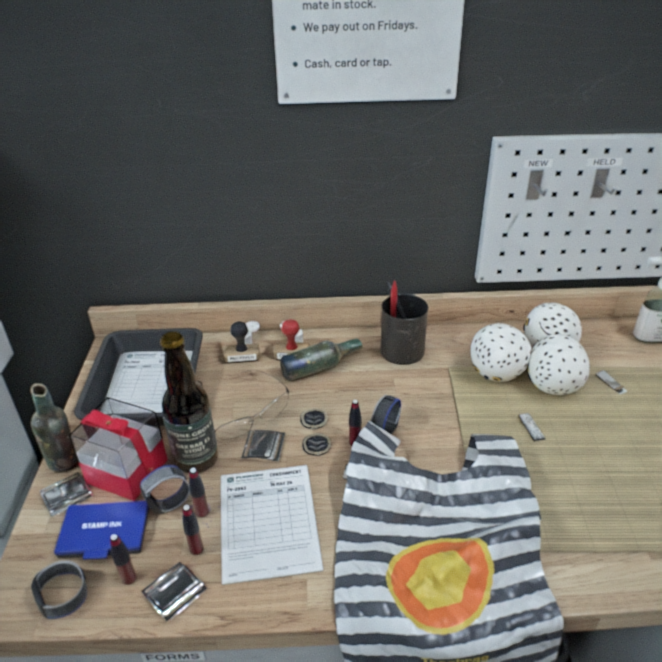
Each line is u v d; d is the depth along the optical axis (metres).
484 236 1.130
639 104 1.021
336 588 0.766
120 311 1.177
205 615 0.749
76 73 0.957
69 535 0.825
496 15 0.934
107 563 0.808
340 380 1.095
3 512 1.180
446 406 1.037
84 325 1.231
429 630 0.729
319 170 1.066
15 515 1.226
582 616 0.742
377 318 1.211
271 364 1.134
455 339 1.185
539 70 0.984
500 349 1.015
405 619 0.730
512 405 1.030
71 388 1.323
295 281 1.192
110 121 1.003
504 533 0.771
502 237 1.134
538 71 0.985
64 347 1.260
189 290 1.194
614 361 1.124
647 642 1.118
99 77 0.962
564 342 1.004
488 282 1.212
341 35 0.939
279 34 0.934
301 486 0.905
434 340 1.183
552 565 0.795
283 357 1.079
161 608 0.750
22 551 0.824
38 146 1.021
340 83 0.980
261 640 0.741
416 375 1.103
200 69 0.963
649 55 0.975
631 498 0.872
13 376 1.298
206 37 0.936
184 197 1.084
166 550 0.823
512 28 0.946
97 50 0.939
